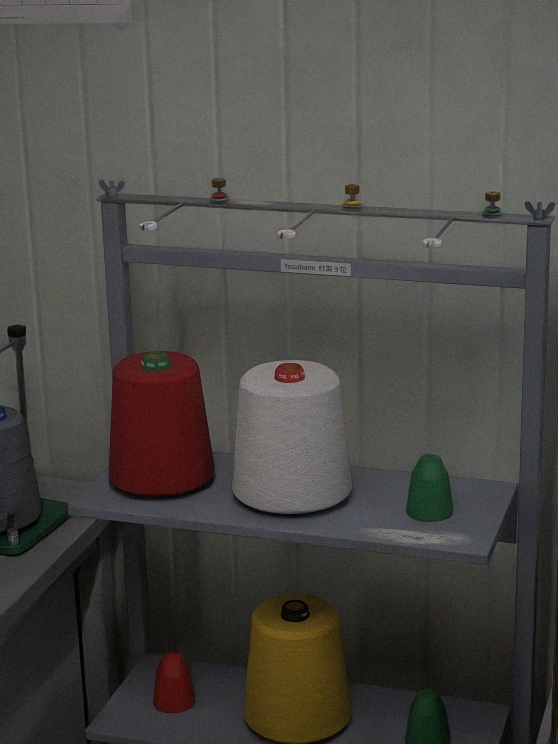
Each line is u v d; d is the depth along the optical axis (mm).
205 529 1846
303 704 1931
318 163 2030
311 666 1921
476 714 2019
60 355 2248
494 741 1960
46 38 2088
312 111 2008
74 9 2060
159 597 2338
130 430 1876
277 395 1799
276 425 1807
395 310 2066
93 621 2303
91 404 2260
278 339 2133
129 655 2391
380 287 2061
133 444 1878
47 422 2295
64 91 2106
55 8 2068
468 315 2037
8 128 2151
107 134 2108
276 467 1819
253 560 2265
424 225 2014
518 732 2049
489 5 1894
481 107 1939
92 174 2135
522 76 1911
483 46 1913
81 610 2303
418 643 2227
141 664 2157
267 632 1922
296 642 1910
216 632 2327
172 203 1942
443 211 1862
